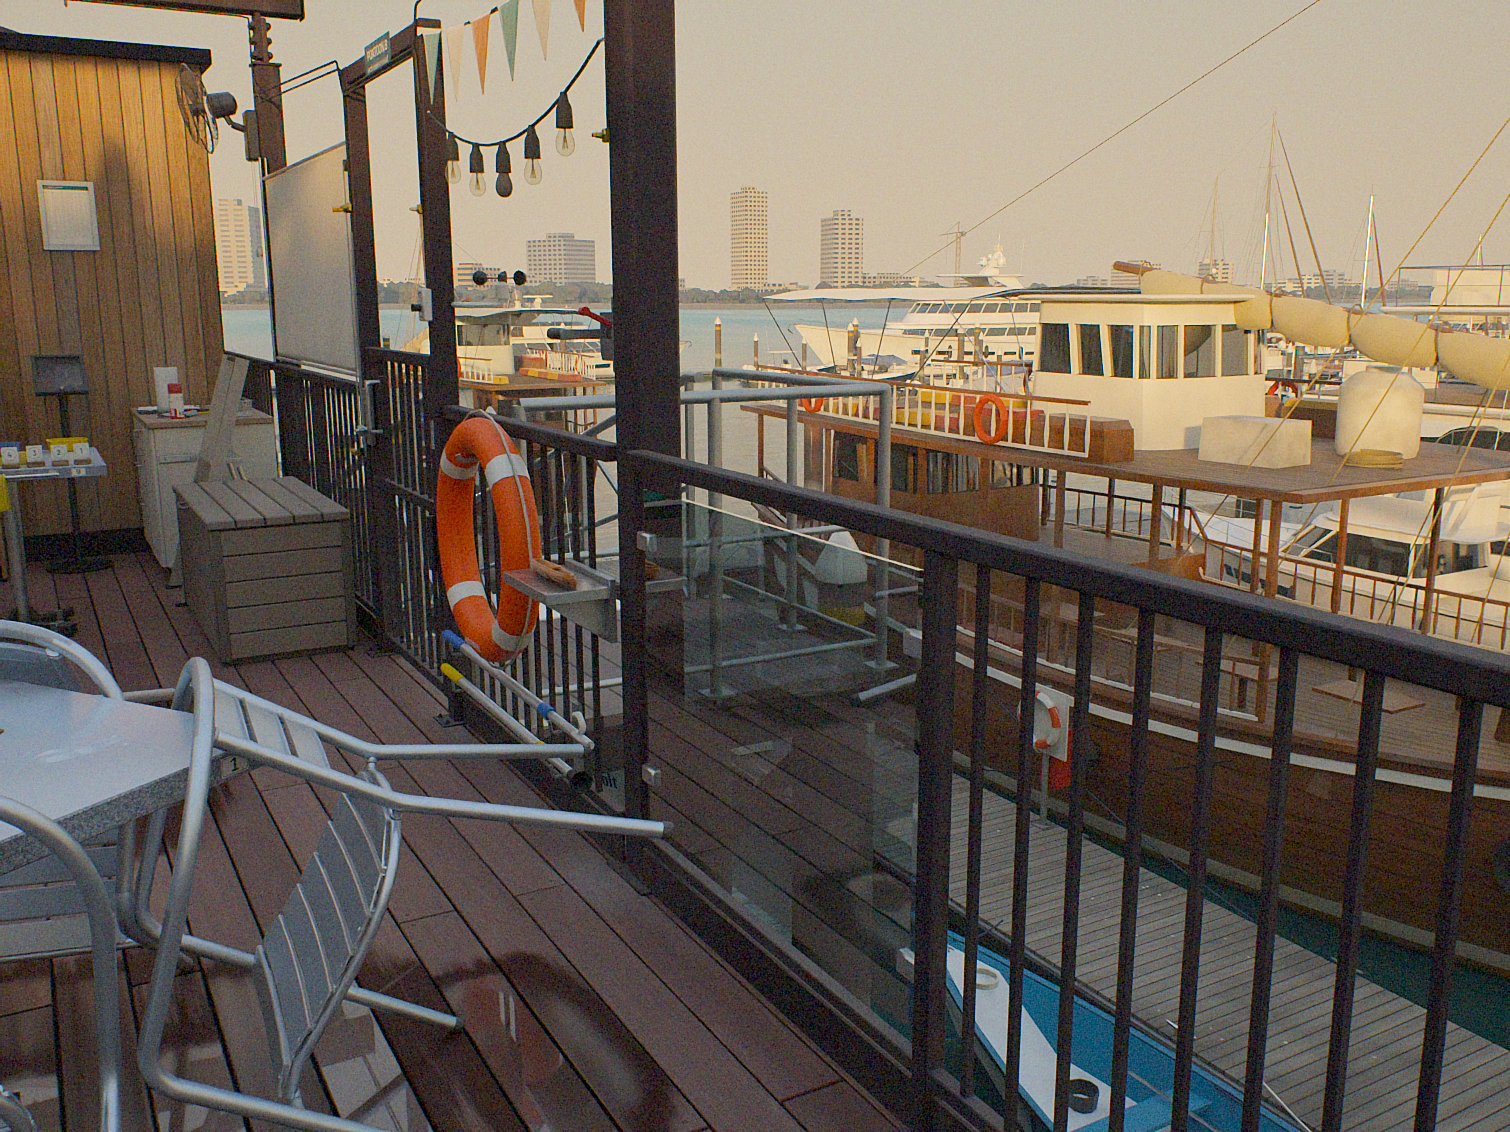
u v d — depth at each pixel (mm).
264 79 6417
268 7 6375
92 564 6788
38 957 2333
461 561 3818
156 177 6930
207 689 1876
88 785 1789
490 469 3366
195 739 1795
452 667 4228
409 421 4492
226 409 5895
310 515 5010
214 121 6341
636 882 3122
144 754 1909
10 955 2309
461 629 3741
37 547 6953
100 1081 1766
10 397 6773
